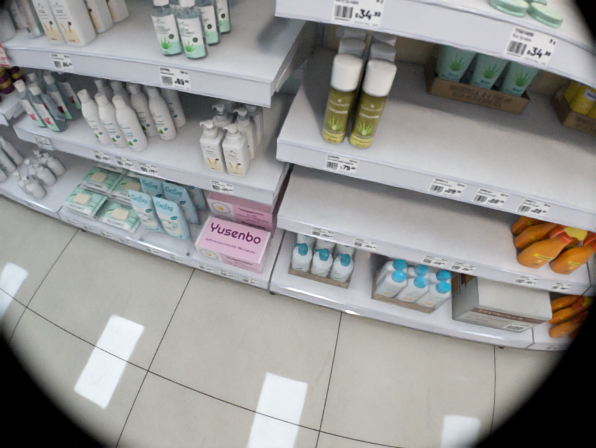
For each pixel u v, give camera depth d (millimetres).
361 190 819
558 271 650
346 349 968
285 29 578
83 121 831
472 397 853
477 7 311
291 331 1003
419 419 821
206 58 496
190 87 496
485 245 714
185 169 721
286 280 935
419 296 811
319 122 585
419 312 875
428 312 864
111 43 534
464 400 849
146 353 931
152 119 762
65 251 1153
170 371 900
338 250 904
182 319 1014
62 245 1169
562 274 655
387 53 454
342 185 829
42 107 722
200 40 467
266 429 807
